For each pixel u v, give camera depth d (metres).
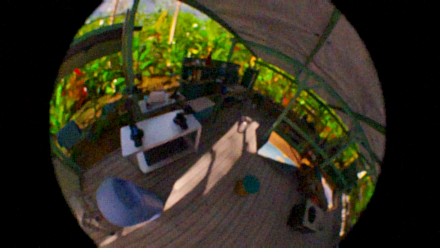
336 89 0.876
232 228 0.991
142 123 1.095
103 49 0.340
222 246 0.725
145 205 0.518
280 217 1.151
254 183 1.330
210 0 0.582
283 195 1.541
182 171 1.538
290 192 1.606
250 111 3.791
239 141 2.432
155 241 0.532
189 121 1.374
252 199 1.429
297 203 1.379
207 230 0.914
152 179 1.252
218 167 1.785
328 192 1.192
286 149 1.837
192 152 1.871
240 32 1.556
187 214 1.041
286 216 1.155
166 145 1.543
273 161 1.999
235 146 2.280
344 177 0.939
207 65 1.645
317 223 0.552
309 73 1.215
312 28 0.329
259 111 4.061
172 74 2.775
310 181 1.463
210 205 1.237
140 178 1.173
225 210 1.217
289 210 1.258
